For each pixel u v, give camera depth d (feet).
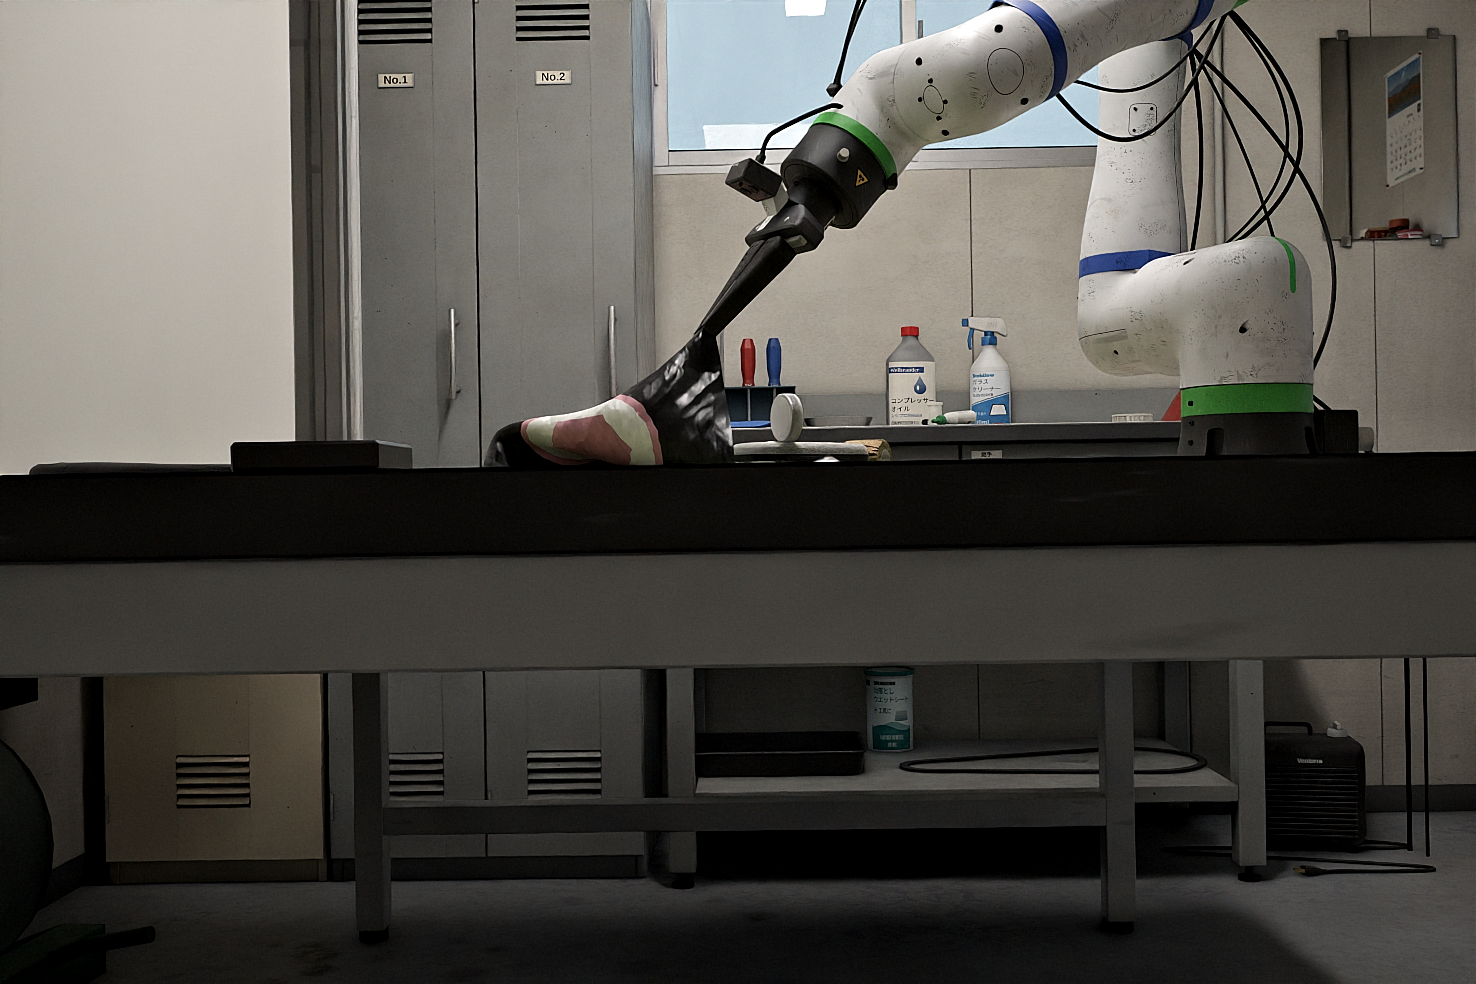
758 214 10.750
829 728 10.738
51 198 4.680
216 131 6.126
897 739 10.132
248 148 6.510
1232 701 8.910
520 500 1.892
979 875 9.094
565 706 9.112
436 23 9.128
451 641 1.926
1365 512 1.878
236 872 9.212
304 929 8.169
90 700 9.349
